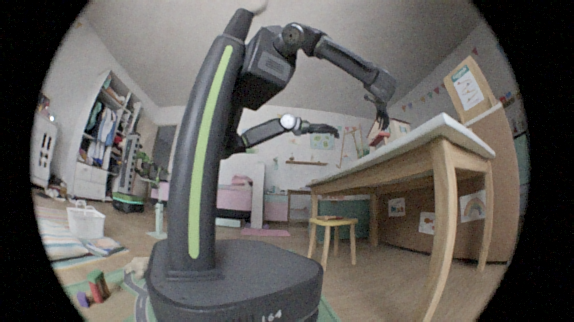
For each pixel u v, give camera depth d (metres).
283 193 3.086
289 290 0.242
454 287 0.216
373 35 1.588
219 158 0.329
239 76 0.462
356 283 0.591
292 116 0.629
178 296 0.159
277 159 3.354
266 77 0.450
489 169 0.259
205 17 1.432
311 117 3.870
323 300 0.480
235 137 0.618
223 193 2.330
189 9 1.224
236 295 0.208
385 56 1.909
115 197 1.402
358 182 0.612
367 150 3.813
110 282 0.230
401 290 0.409
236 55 0.380
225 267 0.323
